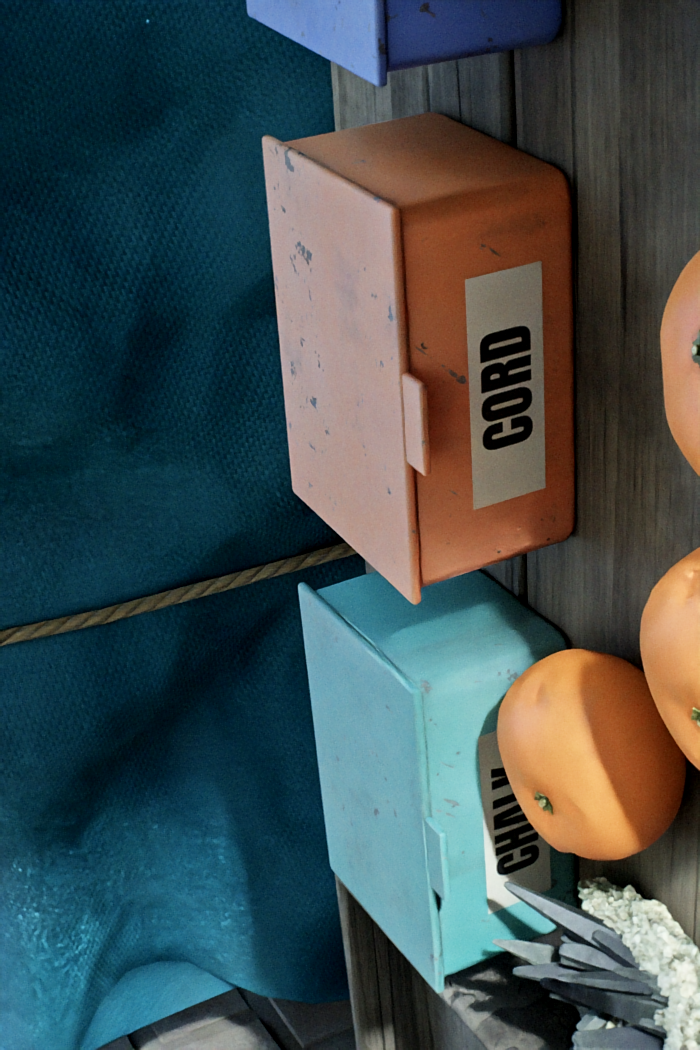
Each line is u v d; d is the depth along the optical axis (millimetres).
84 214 840
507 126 563
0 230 830
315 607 653
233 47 813
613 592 582
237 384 883
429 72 599
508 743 568
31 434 845
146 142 835
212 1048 1216
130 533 927
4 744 895
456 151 555
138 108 821
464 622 630
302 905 1033
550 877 653
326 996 1054
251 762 1010
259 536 934
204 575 944
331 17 506
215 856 1009
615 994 595
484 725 611
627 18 484
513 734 563
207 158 841
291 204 571
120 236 841
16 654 911
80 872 970
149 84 814
